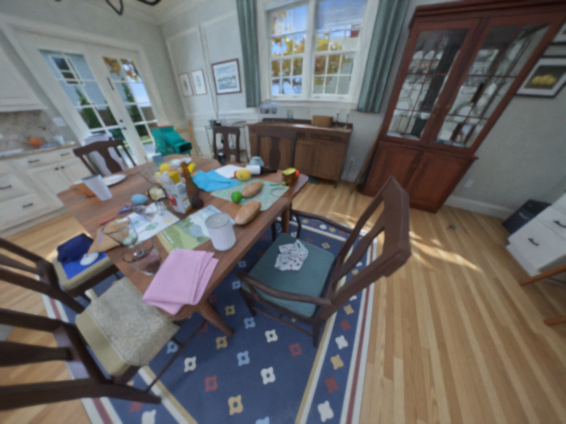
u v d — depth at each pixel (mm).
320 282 743
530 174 1553
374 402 669
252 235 588
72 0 1676
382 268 289
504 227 1751
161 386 703
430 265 1326
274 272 790
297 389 719
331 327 963
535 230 1193
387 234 343
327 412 647
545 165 1452
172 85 3159
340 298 432
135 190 901
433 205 1922
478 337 854
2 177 1423
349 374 762
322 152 2239
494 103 1415
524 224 1413
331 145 2119
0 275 490
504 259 1343
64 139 2044
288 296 501
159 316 591
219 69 2596
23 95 1494
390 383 723
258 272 789
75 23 1768
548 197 1519
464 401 640
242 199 787
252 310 932
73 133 2119
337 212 2000
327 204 2146
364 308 1053
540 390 637
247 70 2346
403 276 1250
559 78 1118
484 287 1123
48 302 996
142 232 589
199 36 2373
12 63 1374
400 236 283
